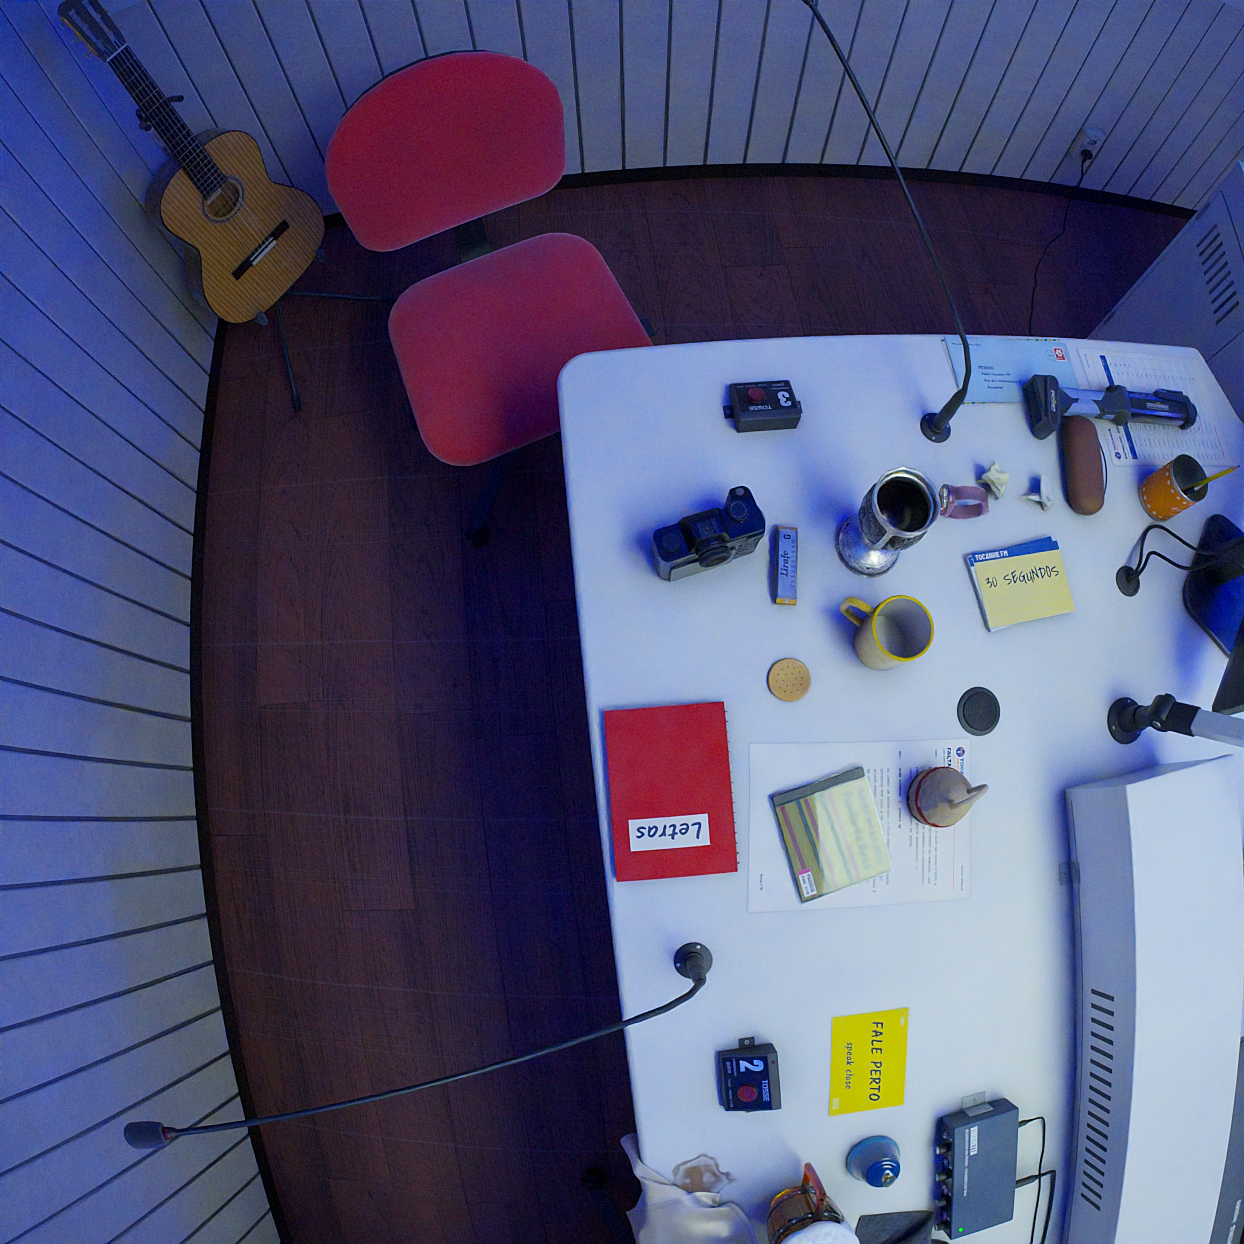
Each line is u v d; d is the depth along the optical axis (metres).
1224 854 0.762
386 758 1.710
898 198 2.050
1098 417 1.046
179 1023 1.319
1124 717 0.942
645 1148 0.852
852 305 1.957
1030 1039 0.872
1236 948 0.734
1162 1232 0.640
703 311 1.949
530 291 1.422
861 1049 0.878
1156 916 0.750
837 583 1.008
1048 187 2.040
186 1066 1.289
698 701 0.977
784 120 1.815
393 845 1.668
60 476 1.197
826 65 1.604
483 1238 1.449
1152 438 1.059
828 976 0.901
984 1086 0.859
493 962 1.613
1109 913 0.816
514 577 1.797
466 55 1.027
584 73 1.605
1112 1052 0.768
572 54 1.541
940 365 1.080
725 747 0.952
